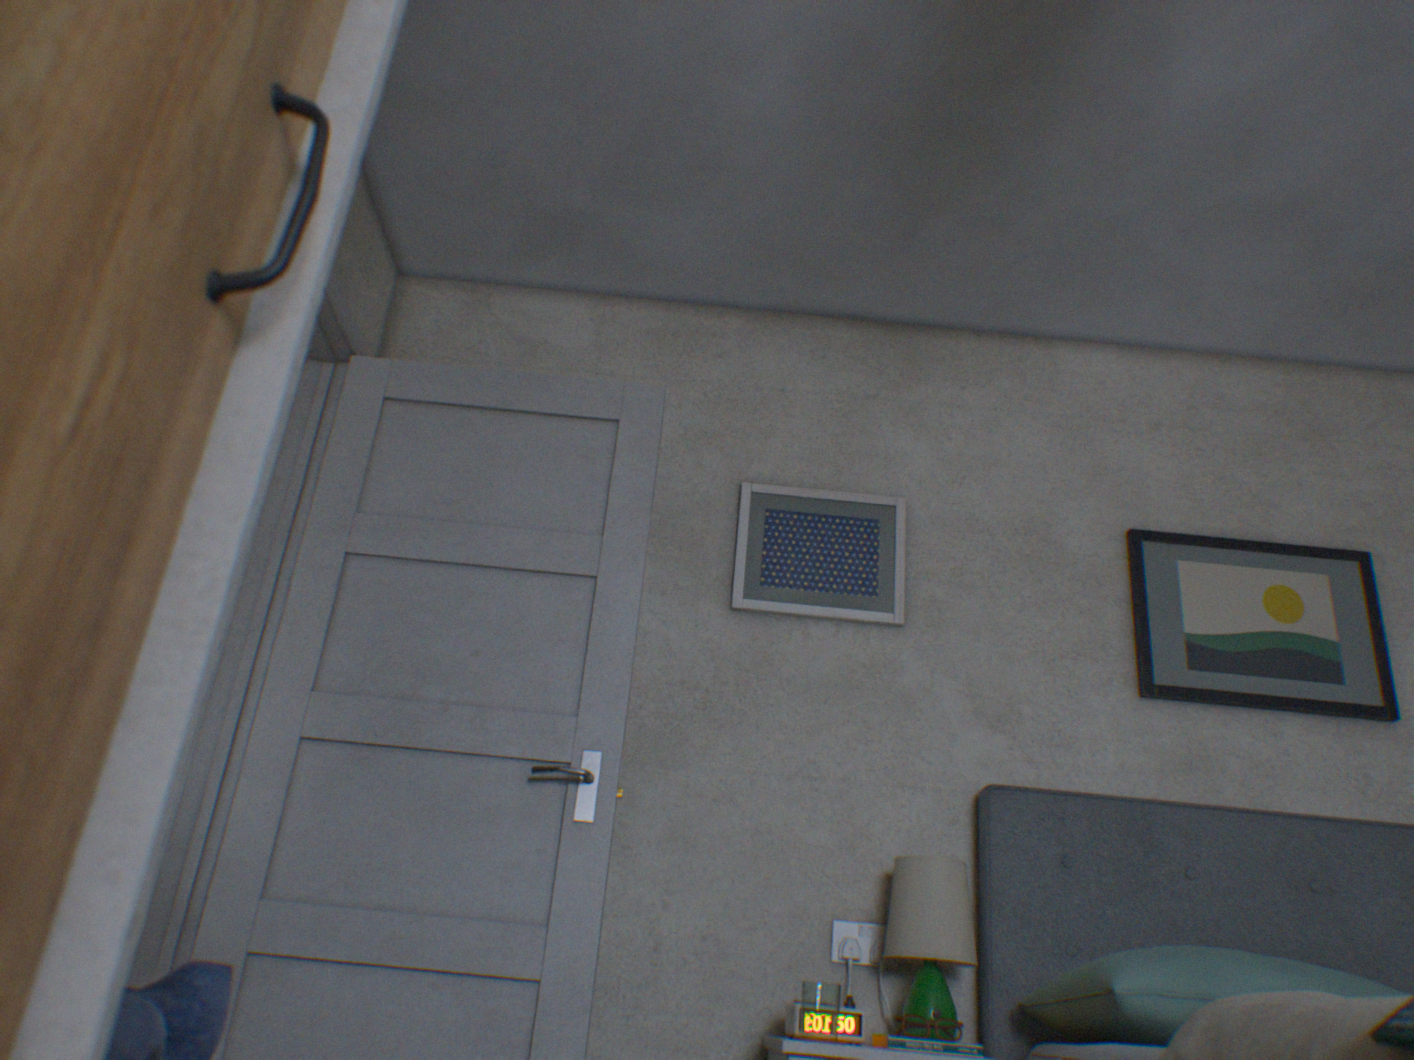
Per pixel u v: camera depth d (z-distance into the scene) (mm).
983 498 2843
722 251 2842
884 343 3031
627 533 2546
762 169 2558
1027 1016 2242
